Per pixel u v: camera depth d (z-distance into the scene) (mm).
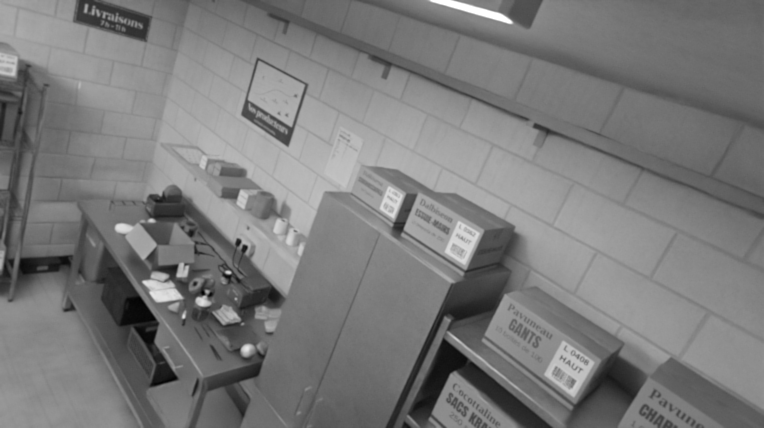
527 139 2066
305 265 2241
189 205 3835
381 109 2595
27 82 3180
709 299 1649
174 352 2561
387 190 2078
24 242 3898
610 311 1847
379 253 1952
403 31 2505
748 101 1198
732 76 996
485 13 855
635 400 1408
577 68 1853
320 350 2168
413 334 1838
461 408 1746
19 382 3013
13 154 3540
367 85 2662
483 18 1519
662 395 1366
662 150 1742
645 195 1775
